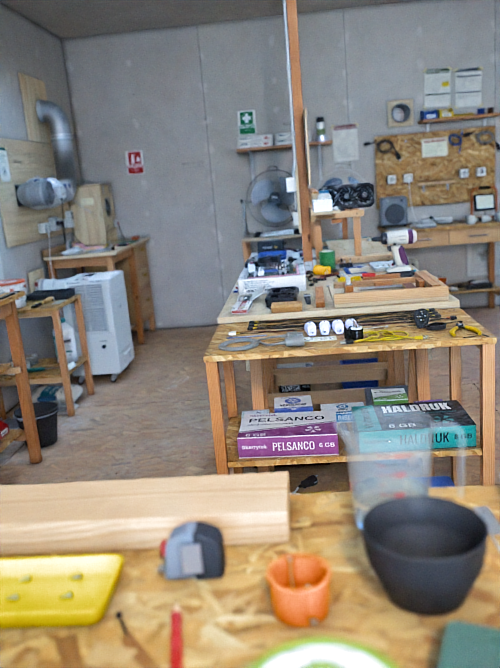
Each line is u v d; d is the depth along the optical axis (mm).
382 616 699
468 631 620
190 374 4465
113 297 4330
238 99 5445
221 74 5408
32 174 4582
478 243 5589
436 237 5123
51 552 883
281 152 5523
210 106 5473
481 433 1911
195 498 903
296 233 5316
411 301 2289
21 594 790
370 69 5323
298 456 1969
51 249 4813
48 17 4738
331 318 2221
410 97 5353
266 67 5372
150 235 5763
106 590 784
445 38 5231
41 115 4757
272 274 2742
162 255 5798
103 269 5365
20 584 811
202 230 5723
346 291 2446
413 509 776
